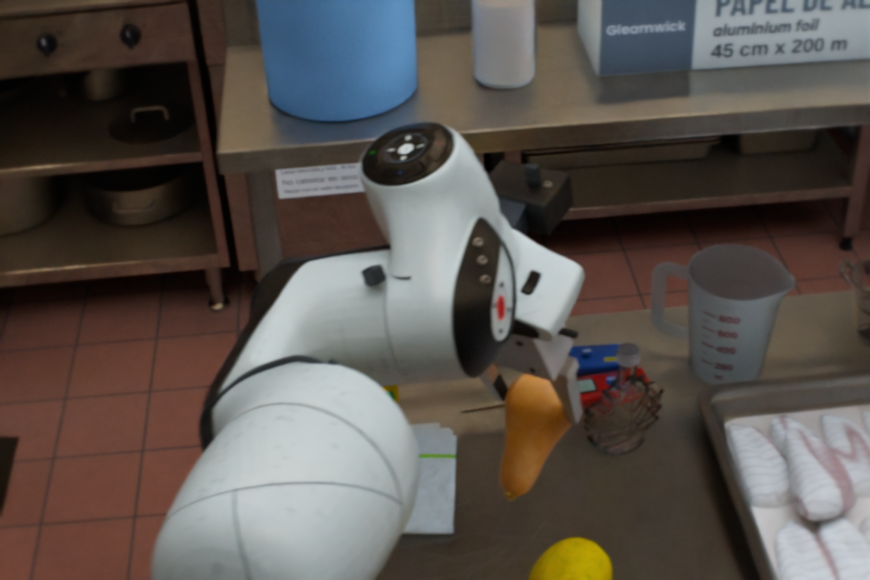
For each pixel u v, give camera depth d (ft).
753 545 4.222
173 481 8.911
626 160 10.816
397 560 4.401
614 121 3.902
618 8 3.993
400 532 2.187
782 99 3.978
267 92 4.122
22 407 9.590
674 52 4.103
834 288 10.459
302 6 3.723
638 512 4.543
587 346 5.218
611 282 10.630
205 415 2.433
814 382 4.886
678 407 4.984
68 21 8.683
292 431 2.055
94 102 10.347
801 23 4.085
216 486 1.939
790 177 10.633
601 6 3.983
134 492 8.832
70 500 8.782
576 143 3.932
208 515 1.888
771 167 10.770
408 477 2.200
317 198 9.735
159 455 9.128
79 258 10.074
